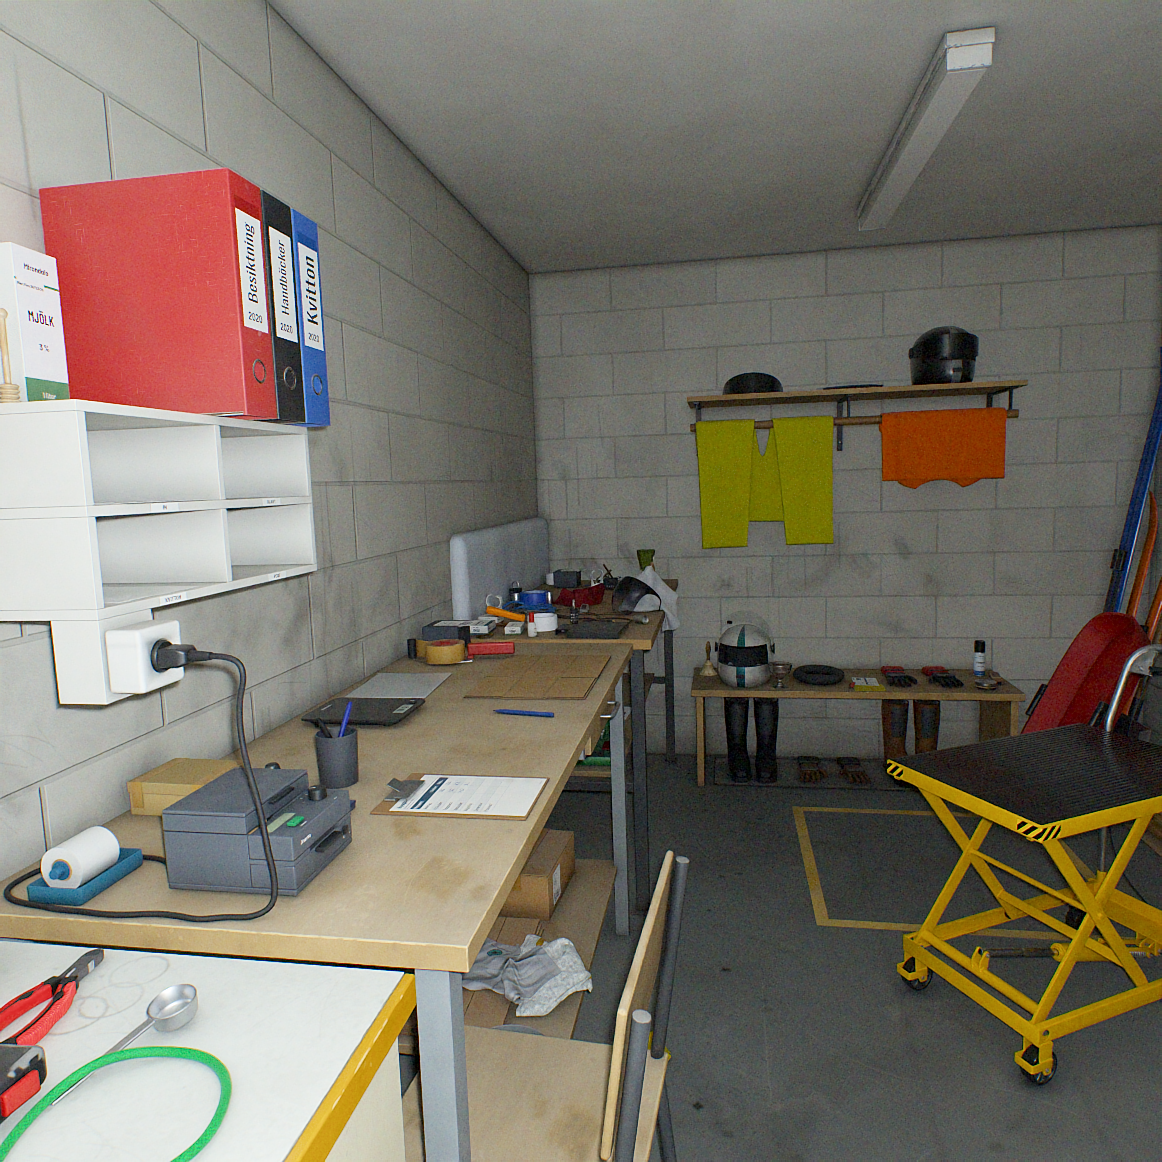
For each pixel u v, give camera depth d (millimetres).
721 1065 1909
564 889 2300
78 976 806
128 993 791
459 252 2886
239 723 914
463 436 2905
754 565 3902
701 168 2659
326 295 1909
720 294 3781
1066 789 1876
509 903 2173
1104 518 3614
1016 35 1905
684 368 3849
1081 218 3331
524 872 2159
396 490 2304
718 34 1858
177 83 1393
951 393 3537
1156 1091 1786
